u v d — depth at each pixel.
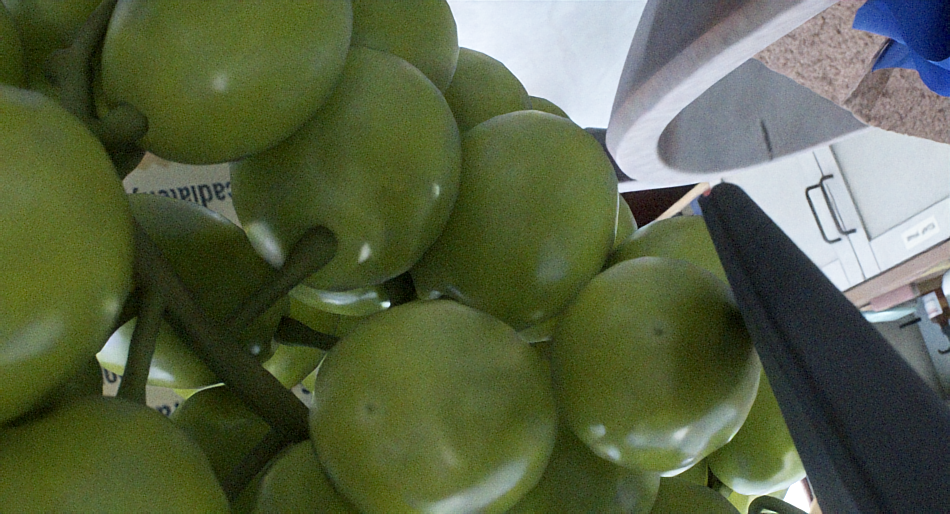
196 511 0.063
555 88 0.587
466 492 0.071
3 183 0.056
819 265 2.166
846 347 0.060
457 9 0.450
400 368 0.070
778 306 0.065
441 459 0.069
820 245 2.146
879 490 0.053
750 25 0.263
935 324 2.424
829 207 2.019
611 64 0.580
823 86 0.365
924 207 1.839
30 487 0.059
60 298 0.059
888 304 2.113
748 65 0.426
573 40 0.528
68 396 0.079
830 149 2.030
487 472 0.071
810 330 0.062
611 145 0.353
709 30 0.273
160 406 0.181
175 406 0.183
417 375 0.070
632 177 0.389
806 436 0.064
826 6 0.258
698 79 0.288
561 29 0.509
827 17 0.345
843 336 0.061
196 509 0.063
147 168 0.194
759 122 0.438
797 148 0.452
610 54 0.564
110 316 0.065
